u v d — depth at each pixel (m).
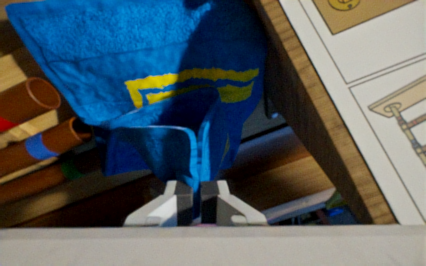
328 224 3.417
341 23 0.102
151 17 0.130
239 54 0.135
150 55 0.142
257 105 0.231
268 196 0.347
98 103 0.164
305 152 0.350
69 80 0.142
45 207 0.301
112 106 0.168
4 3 0.117
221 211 0.089
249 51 0.132
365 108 0.093
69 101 0.155
